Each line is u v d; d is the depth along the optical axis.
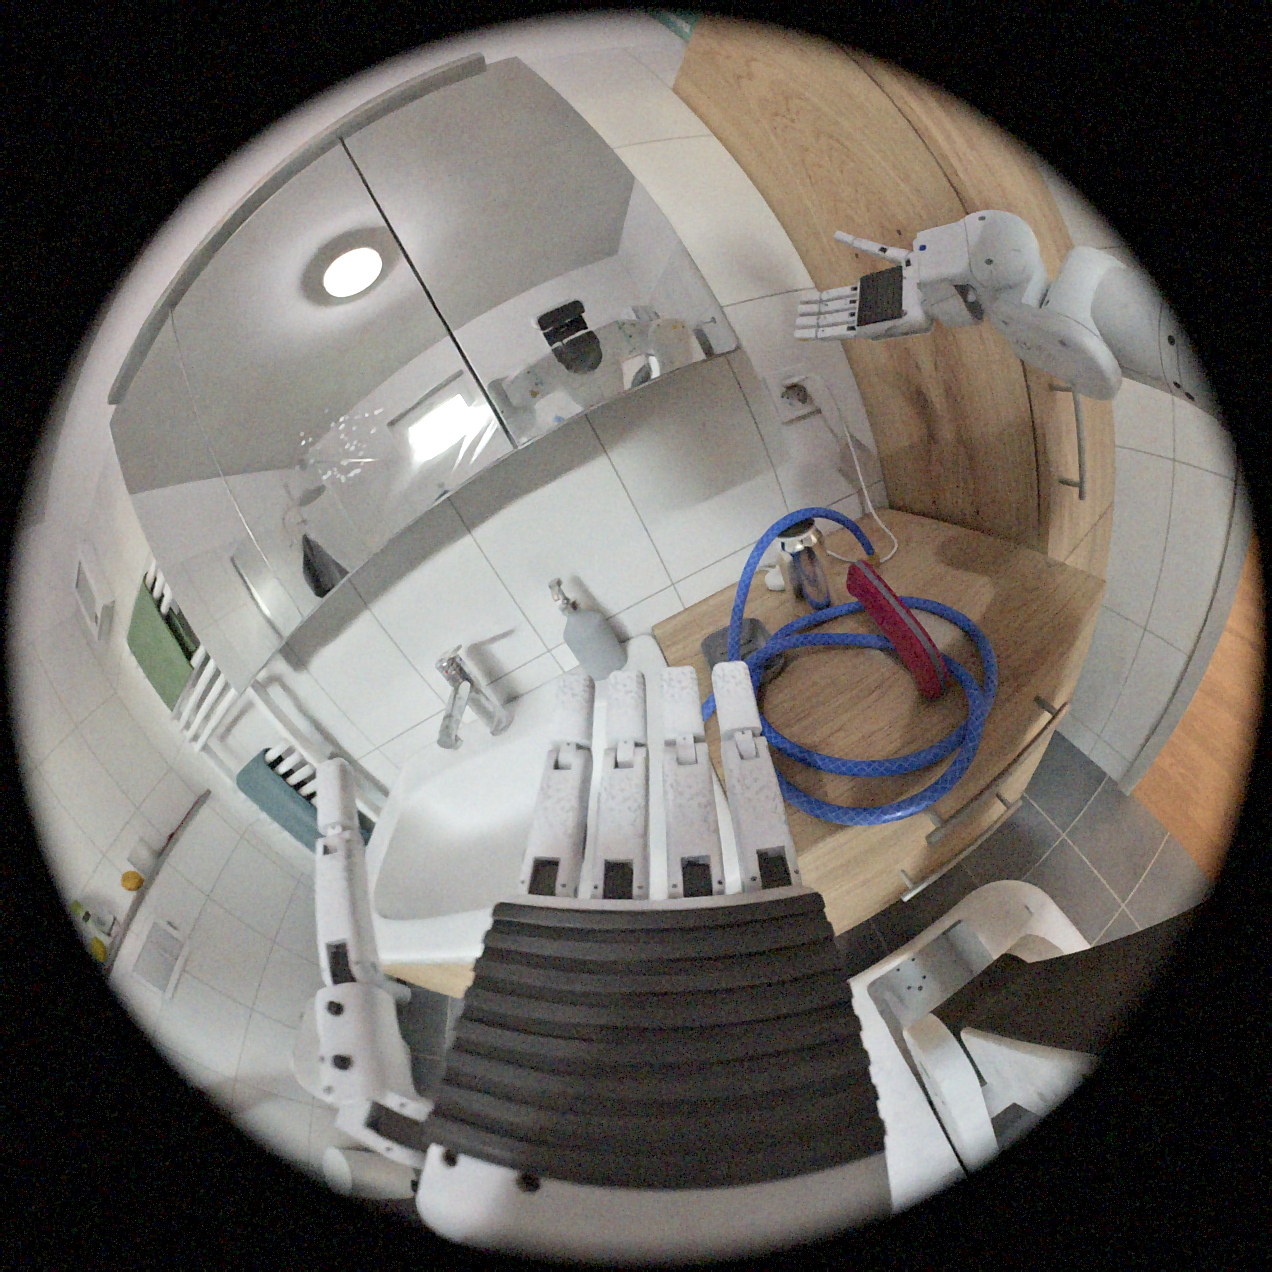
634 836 0.089
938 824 0.232
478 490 0.502
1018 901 0.276
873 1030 0.264
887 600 0.281
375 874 0.399
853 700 0.313
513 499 0.518
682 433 0.510
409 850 0.483
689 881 0.078
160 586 0.318
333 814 0.086
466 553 0.541
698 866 0.082
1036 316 0.077
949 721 0.235
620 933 0.059
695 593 0.633
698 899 0.066
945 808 0.292
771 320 0.432
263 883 0.694
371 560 0.513
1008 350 0.191
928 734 0.239
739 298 0.411
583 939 0.057
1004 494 0.323
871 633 0.367
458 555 0.540
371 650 0.581
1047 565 0.264
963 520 0.429
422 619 0.575
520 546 0.552
